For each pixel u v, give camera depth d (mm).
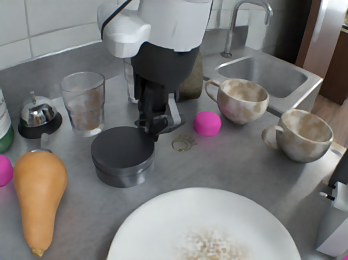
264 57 867
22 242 216
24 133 350
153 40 224
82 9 418
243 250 236
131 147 308
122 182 294
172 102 279
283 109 547
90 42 461
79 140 365
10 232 222
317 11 850
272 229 252
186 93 451
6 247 206
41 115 349
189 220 262
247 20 905
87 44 452
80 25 435
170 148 374
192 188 287
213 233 251
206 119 399
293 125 408
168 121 270
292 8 1204
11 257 199
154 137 350
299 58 1000
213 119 401
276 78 868
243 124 444
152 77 255
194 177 331
